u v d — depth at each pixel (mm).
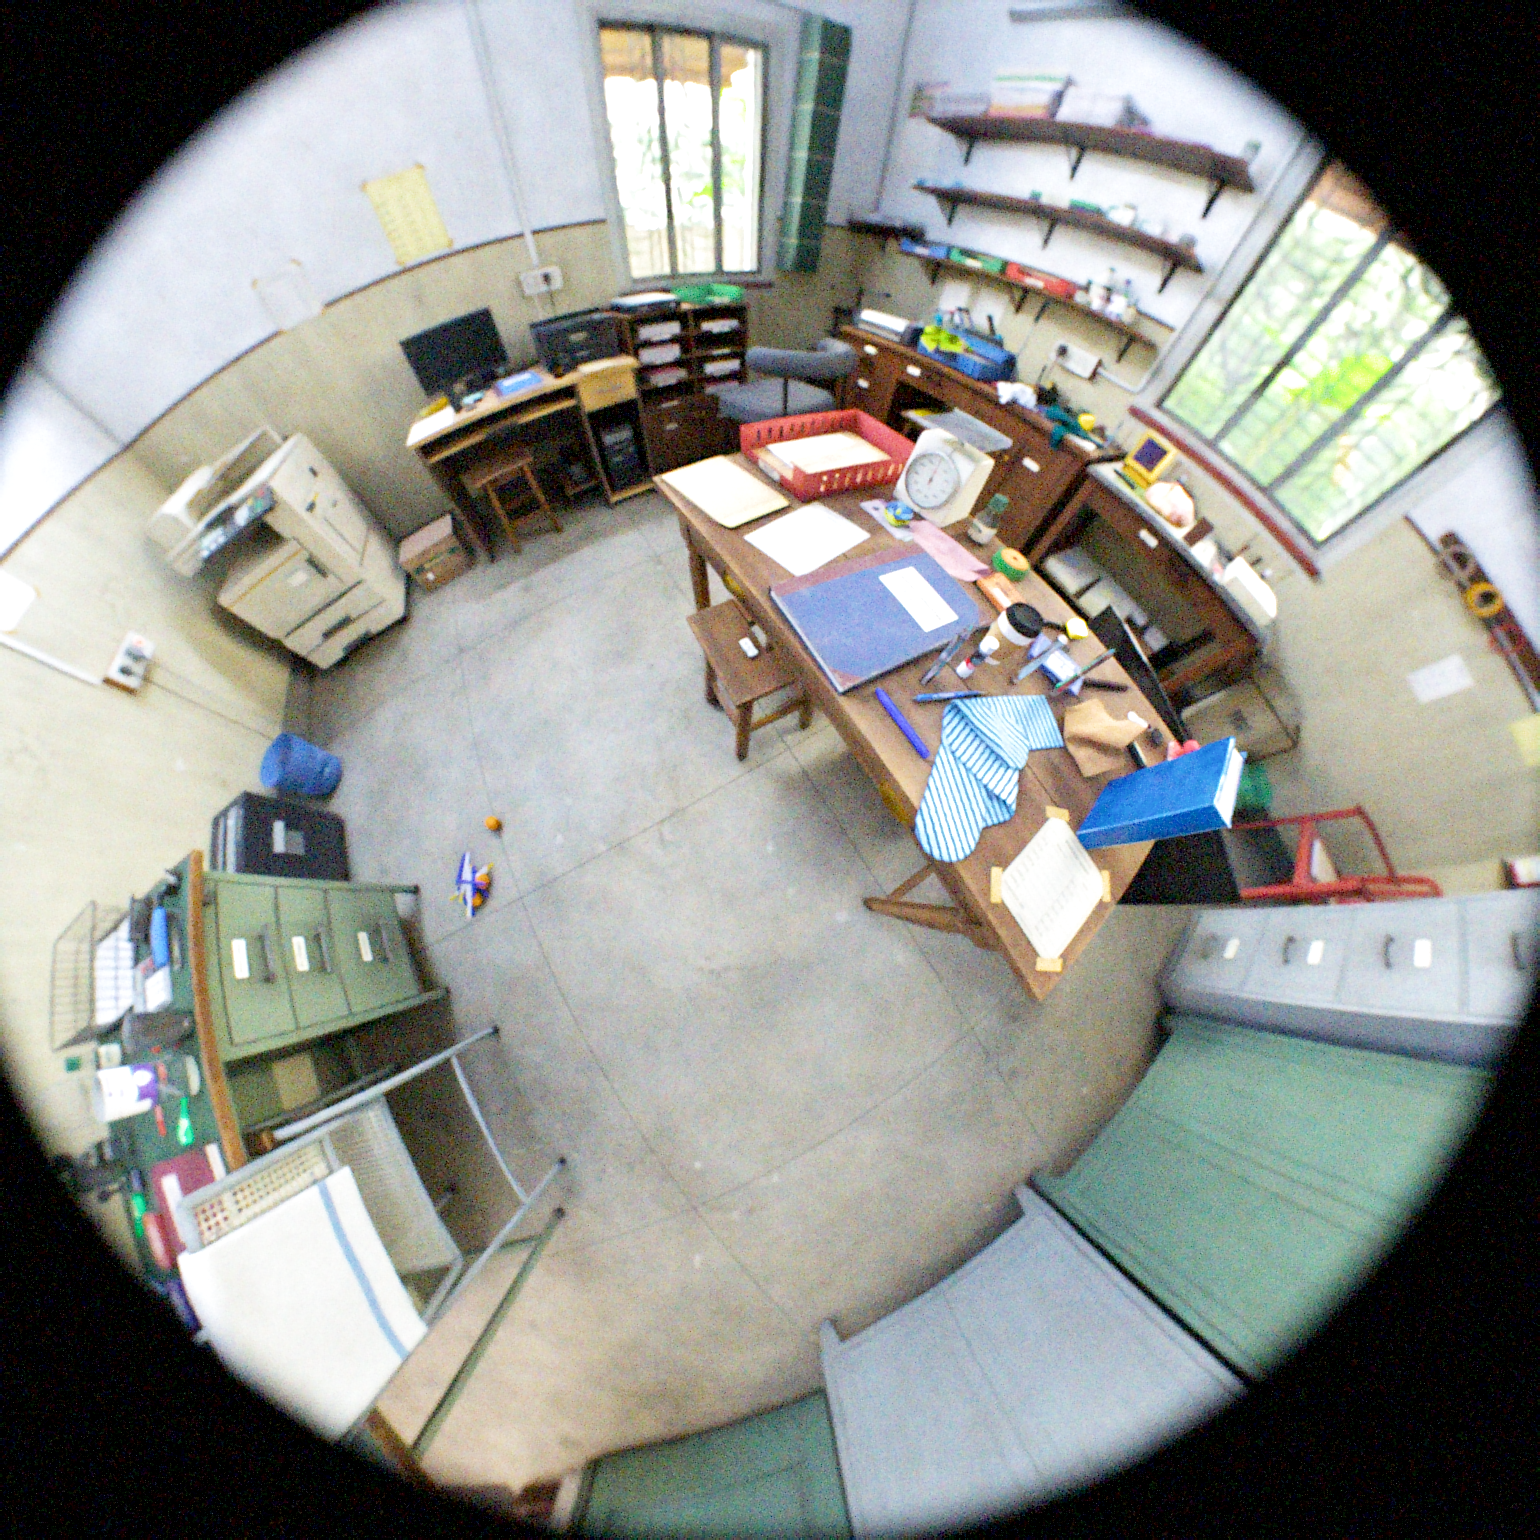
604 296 1150
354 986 582
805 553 600
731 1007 936
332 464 1032
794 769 1237
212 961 291
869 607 527
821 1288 527
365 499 1275
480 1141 683
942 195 781
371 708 1279
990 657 507
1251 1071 411
